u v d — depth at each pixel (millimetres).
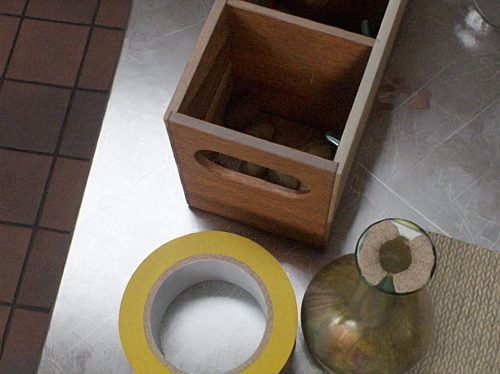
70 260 584
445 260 576
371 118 624
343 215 594
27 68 1701
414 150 613
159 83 639
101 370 554
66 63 1704
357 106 467
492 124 621
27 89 1681
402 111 626
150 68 644
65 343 561
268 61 544
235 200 550
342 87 541
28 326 1490
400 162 610
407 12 661
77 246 588
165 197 602
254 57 546
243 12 500
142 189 604
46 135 1640
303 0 623
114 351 558
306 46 511
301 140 607
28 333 1485
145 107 631
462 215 593
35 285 1520
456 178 604
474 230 588
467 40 650
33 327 1489
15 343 1478
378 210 595
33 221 1569
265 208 543
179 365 554
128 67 645
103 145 619
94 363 555
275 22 498
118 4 1758
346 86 538
